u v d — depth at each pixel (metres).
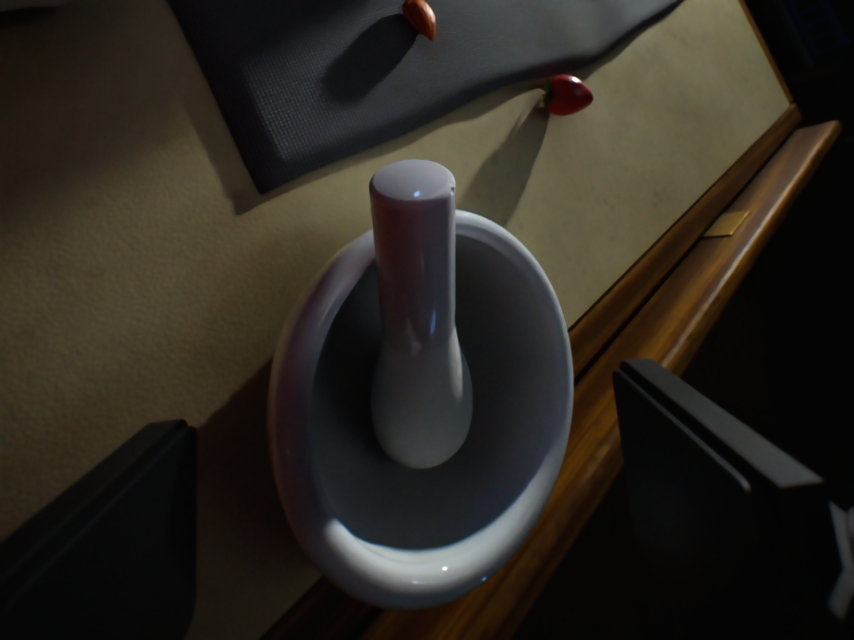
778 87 0.478
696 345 0.217
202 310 0.142
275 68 0.177
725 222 0.321
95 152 0.139
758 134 0.414
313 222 0.169
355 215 0.179
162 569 0.065
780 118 0.458
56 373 0.120
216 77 0.164
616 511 1.087
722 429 0.057
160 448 0.068
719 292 0.243
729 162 0.366
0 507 0.108
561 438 0.140
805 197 1.476
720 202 0.340
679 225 0.301
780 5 1.381
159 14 0.161
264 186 0.162
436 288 0.113
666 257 0.283
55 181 0.132
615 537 1.064
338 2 0.203
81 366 0.123
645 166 0.299
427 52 0.222
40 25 0.141
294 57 0.183
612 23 0.325
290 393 0.104
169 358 0.134
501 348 0.166
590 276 0.240
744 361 1.565
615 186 0.275
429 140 0.209
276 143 0.169
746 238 0.287
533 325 0.159
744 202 0.345
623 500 1.108
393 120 0.200
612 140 0.288
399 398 0.126
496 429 0.153
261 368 0.146
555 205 0.242
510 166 0.233
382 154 0.194
